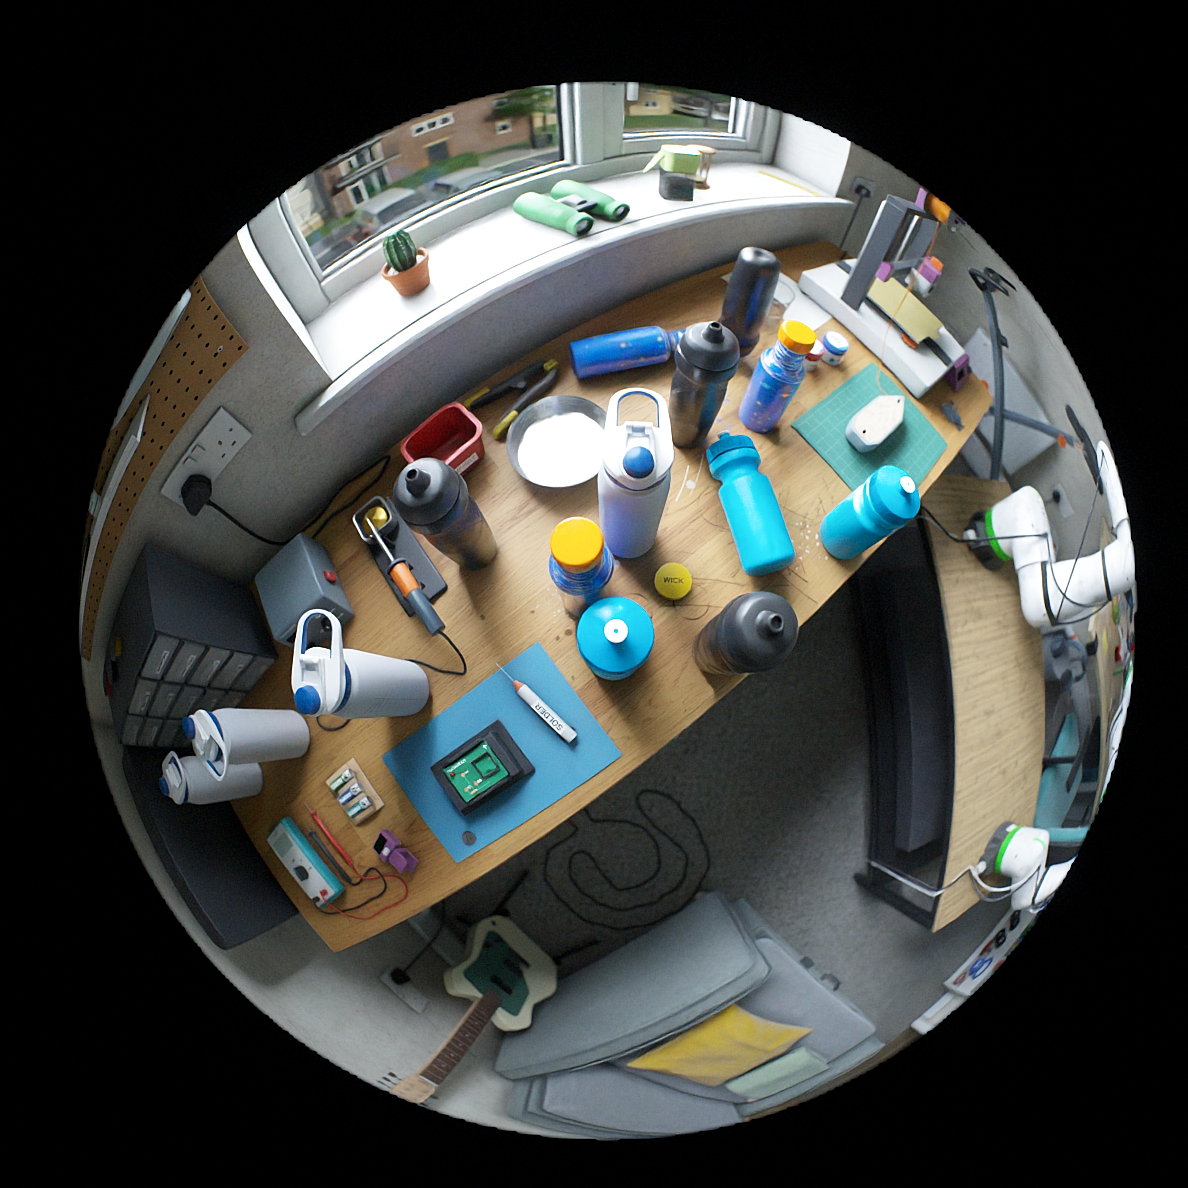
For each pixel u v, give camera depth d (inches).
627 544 22.06
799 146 18.61
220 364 11.10
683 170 18.32
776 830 50.87
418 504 16.05
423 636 24.17
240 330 11.13
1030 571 25.35
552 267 20.52
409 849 22.09
